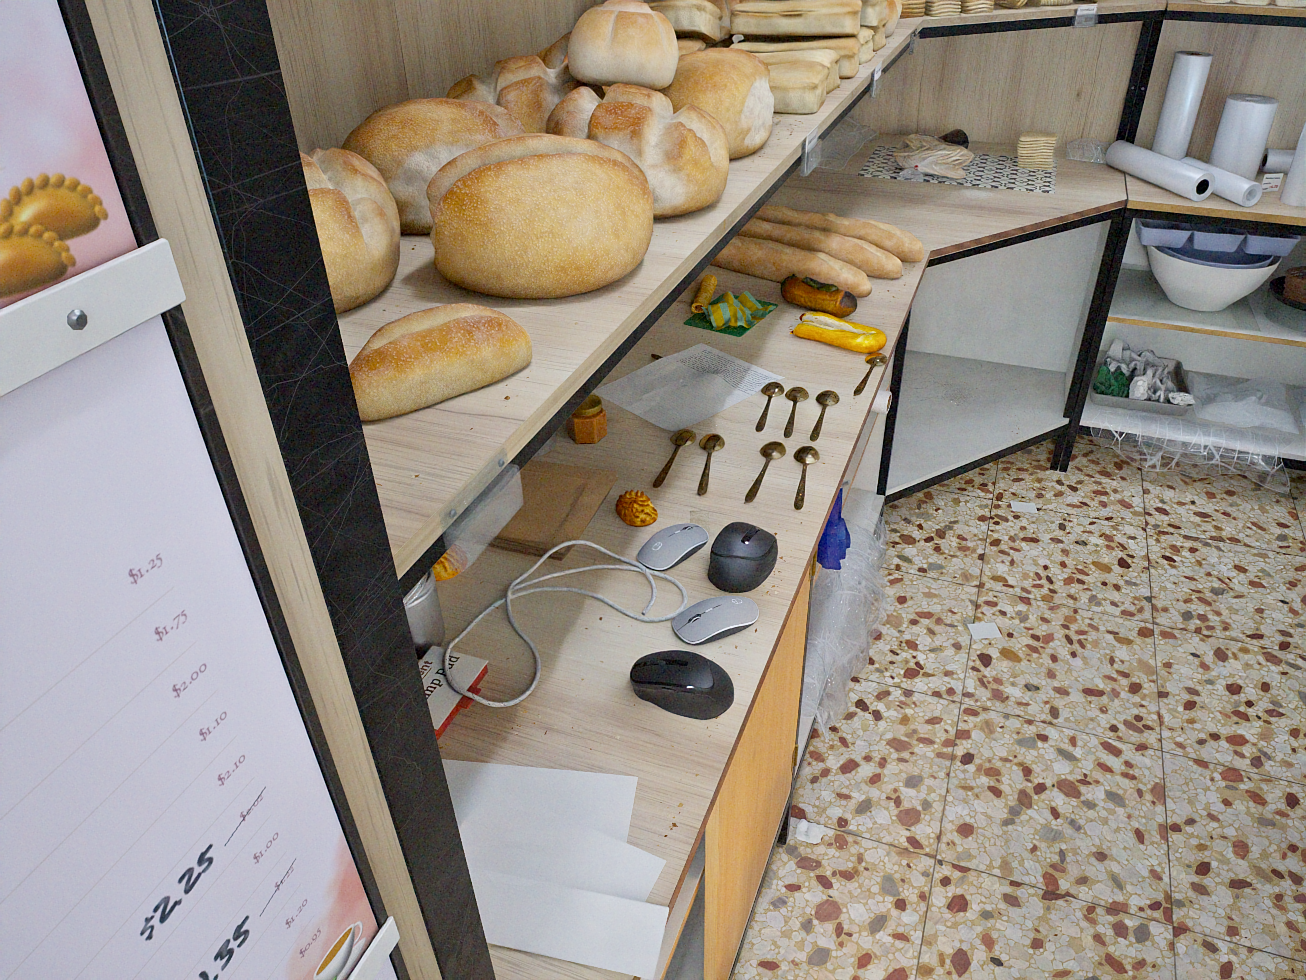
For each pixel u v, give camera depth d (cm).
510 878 86.1
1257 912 175.2
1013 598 252.2
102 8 24.7
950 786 201.9
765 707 131.1
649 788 95.0
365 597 41.4
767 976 168.2
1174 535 273.5
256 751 34.0
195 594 29.8
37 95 21.9
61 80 22.3
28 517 23.8
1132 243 302.1
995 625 243.2
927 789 201.4
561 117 95.4
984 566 263.8
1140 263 304.5
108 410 25.5
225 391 31.7
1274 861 184.1
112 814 28.1
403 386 63.1
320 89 111.7
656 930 81.3
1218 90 272.1
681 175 94.0
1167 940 171.3
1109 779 202.1
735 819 125.3
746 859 142.0
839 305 186.0
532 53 156.2
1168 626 241.6
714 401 161.5
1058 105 290.0
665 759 98.0
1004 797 199.1
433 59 131.3
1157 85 277.3
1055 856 186.9
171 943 31.5
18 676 24.3
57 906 26.7
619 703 104.7
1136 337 317.8
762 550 121.3
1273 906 176.1
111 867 28.4
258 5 29.5
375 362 62.5
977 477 301.1
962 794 200.1
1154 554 266.4
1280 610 245.4
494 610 118.1
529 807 92.8
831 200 253.9
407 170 91.3
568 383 69.2
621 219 79.6
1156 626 241.7
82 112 23.0
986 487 296.3
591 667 109.4
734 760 116.0
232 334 31.5
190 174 28.6
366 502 40.2
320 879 39.3
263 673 33.6
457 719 103.2
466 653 111.8
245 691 32.8
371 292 79.4
